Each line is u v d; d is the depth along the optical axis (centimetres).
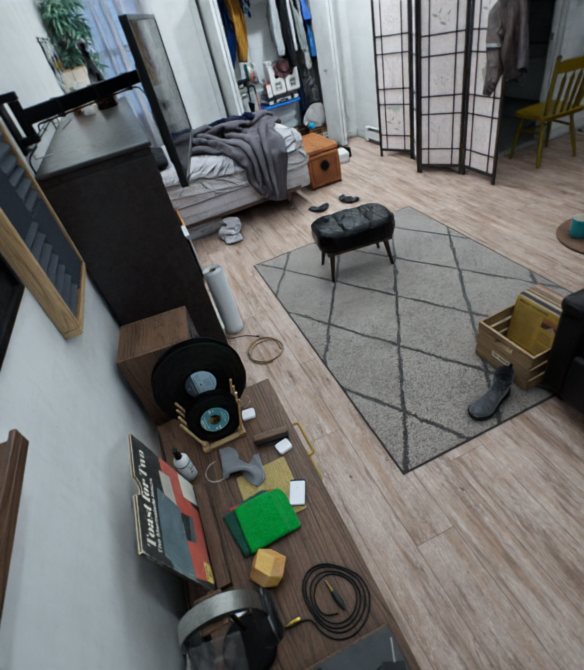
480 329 219.6
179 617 105.0
